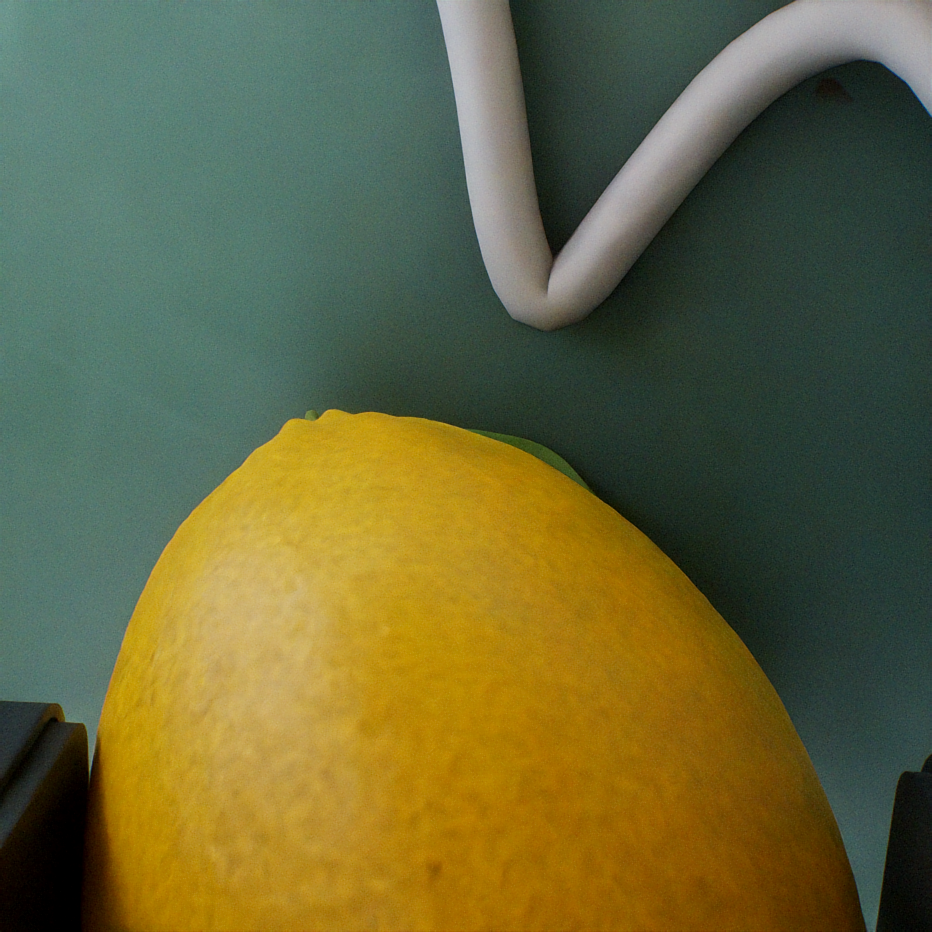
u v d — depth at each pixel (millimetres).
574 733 88
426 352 135
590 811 86
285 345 138
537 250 123
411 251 132
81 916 103
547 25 123
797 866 92
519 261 123
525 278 123
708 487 133
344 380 137
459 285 132
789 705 138
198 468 144
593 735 88
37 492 149
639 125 124
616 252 122
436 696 88
